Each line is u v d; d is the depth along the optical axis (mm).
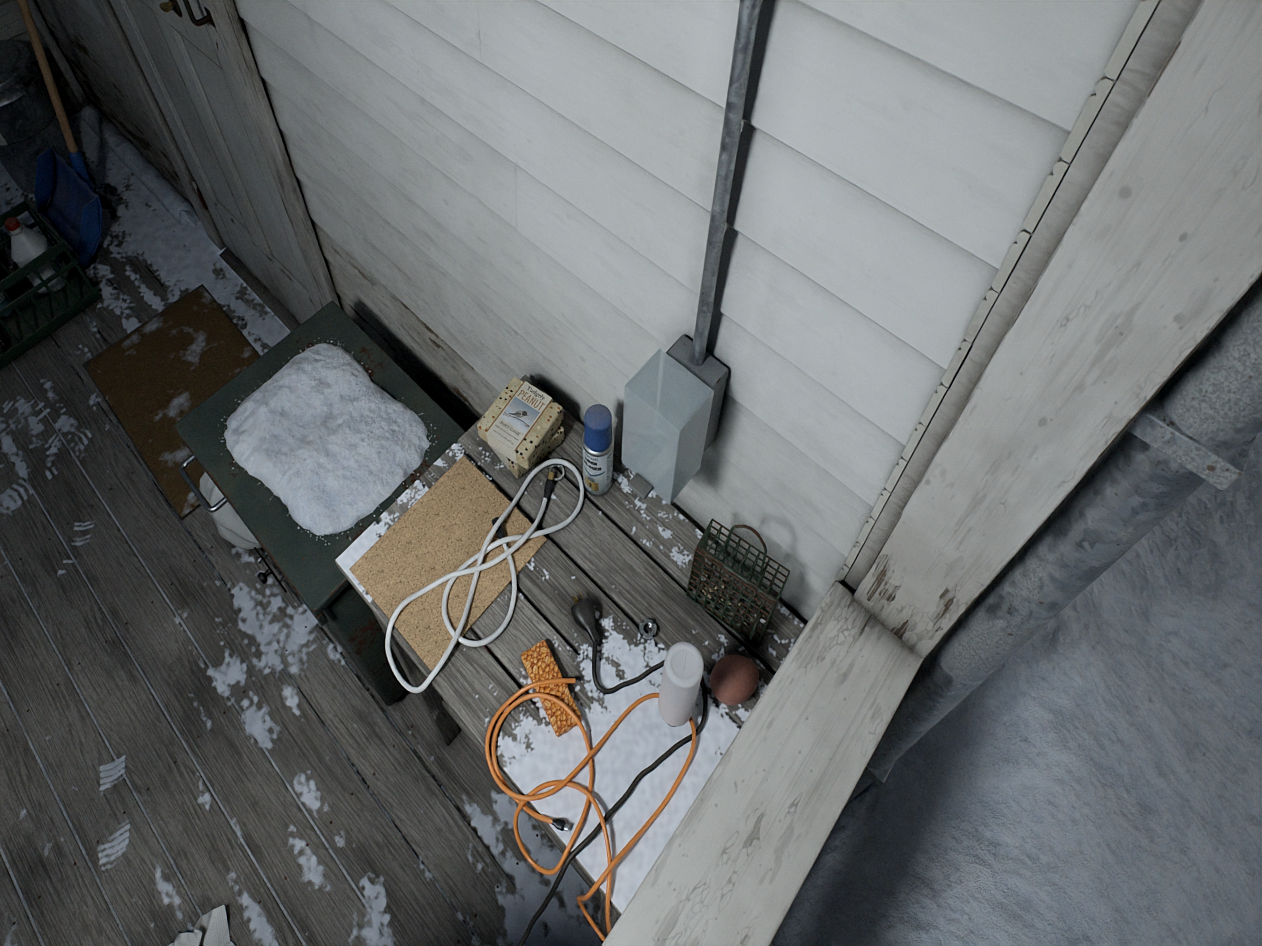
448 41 940
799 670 875
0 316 2456
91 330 2442
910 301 647
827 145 621
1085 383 545
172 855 1628
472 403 1637
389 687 1683
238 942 1543
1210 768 1329
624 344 1037
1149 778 1239
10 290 2524
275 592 1951
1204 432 534
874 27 537
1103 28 442
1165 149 431
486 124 984
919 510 748
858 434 794
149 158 2821
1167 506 596
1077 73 462
